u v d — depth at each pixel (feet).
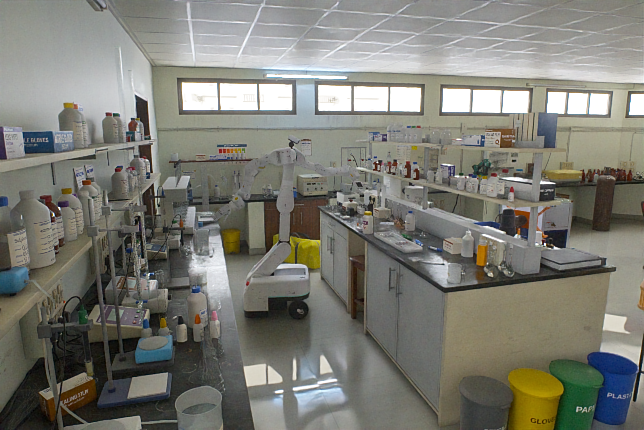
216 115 19.236
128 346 5.072
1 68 4.268
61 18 6.259
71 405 3.851
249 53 15.487
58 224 4.553
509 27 11.654
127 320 5.359
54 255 4.042
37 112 5.186
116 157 9.827
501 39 13.184
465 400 7.013
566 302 8.159
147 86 16.232
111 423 3.352
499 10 10.004
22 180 4.659
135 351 4.578
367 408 8.462
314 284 15.433
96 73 8.287
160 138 18.774
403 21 11.065
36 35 5.250
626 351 10.478
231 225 20.300
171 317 5.880
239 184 19.769
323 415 8.260
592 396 7.277
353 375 9.630
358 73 20.644
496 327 7.799
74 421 3.725
